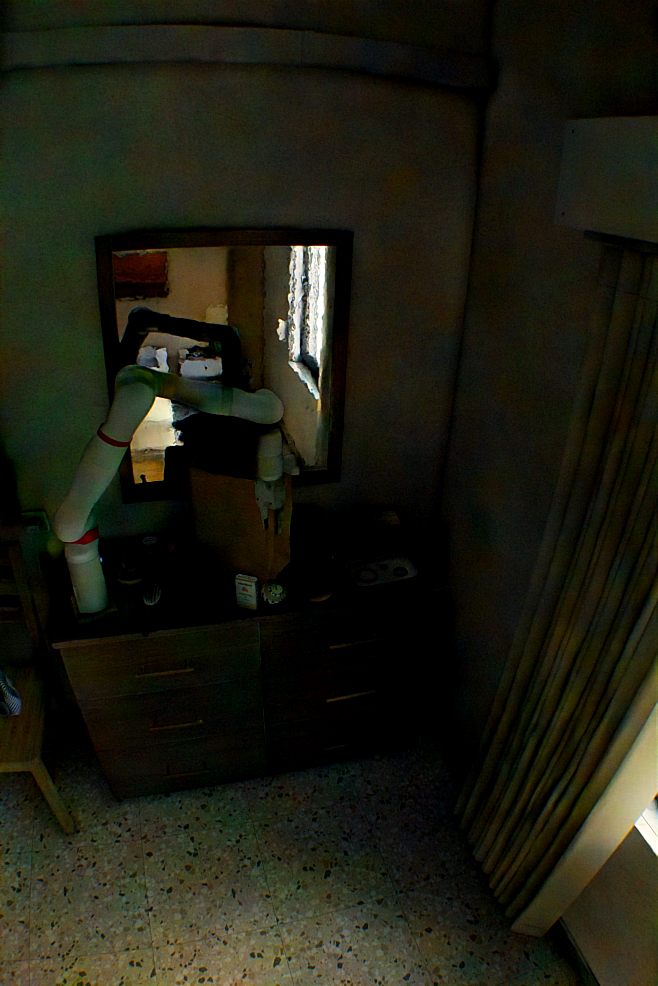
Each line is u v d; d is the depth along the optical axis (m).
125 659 1.534
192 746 1.794
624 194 0.867
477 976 1.396
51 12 1.048
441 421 1.984
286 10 1.207
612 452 1.054
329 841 1.817
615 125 0.843
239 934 1.502
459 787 2.026
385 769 2.096
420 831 1.860
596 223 0.950
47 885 1.556
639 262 0.922
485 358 1.715
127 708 1.629
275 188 1.453
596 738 1.151
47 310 1.433
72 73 1.147
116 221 1.376
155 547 1.775
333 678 1.811
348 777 2.059
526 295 1.464
